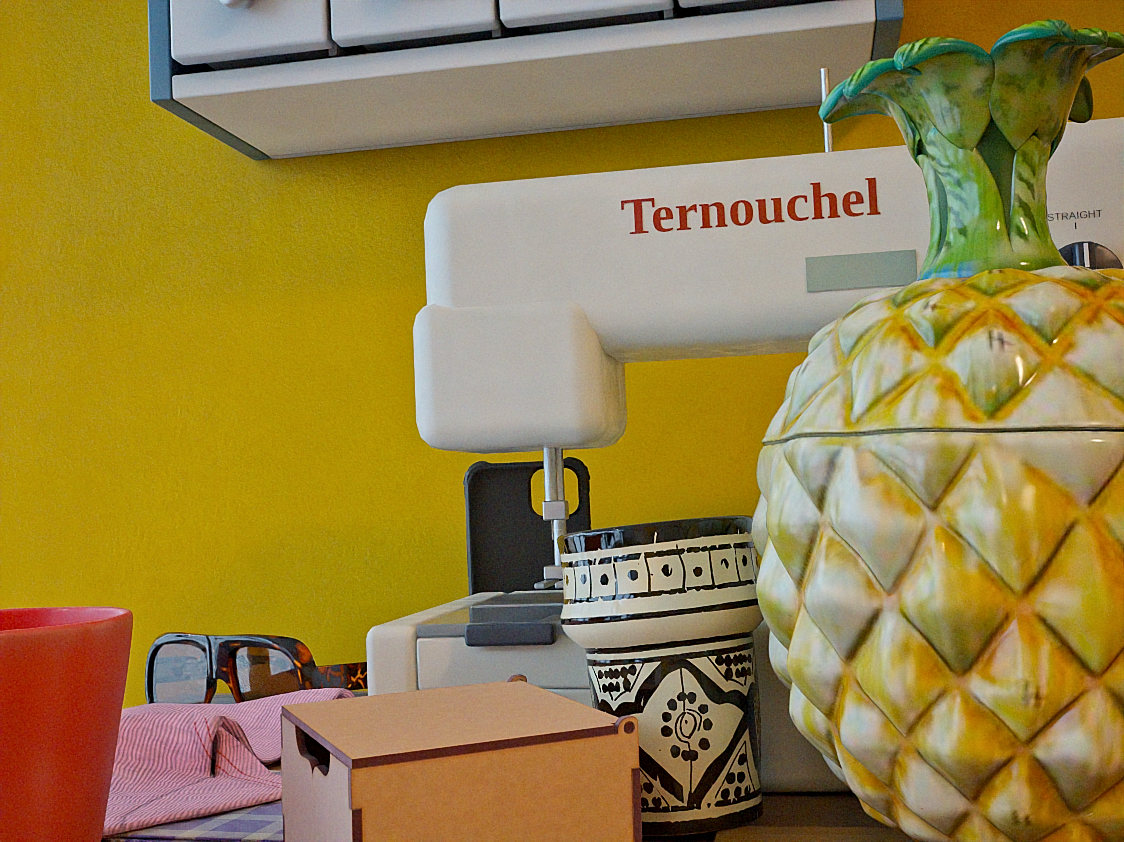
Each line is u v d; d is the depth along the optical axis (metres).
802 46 0.795
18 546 1.023
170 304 1.009
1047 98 0.434
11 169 1.042
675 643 0.480
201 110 0.868
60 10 1.042
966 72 0.431
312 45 0.810
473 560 0.790
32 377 1.028
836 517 0.399
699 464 0.923
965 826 0.399
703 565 0.481
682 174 0.620
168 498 1.000
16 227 1.038
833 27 0.764
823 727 0.430
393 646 0.578
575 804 0.427
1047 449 0.367
